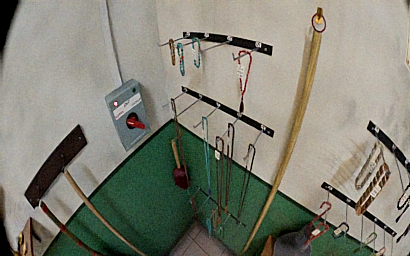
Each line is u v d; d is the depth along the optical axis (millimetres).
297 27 251
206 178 883
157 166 853
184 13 437
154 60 613
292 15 245
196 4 391
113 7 356
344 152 278
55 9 147
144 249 957
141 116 579
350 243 328
